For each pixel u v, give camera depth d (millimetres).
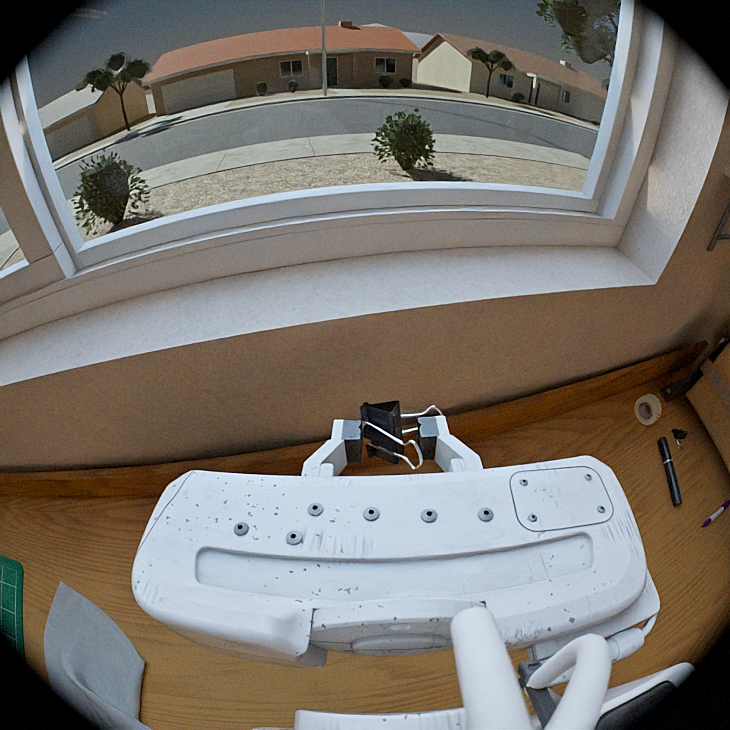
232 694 238
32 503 357
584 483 112
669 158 252
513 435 479
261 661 89
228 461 379
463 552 97
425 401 414
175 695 221
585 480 114
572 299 327
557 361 422
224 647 77
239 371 300
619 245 392
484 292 305
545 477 119
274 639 68
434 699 243
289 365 309
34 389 243
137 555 89
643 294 352
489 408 430
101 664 221
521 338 360
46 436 303
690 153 217
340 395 364
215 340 265
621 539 87
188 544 101
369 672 271
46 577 283
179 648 269
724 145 172
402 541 103
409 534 106
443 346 338
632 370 471
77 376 250
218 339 265
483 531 103
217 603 77
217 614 72
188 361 275
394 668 274
